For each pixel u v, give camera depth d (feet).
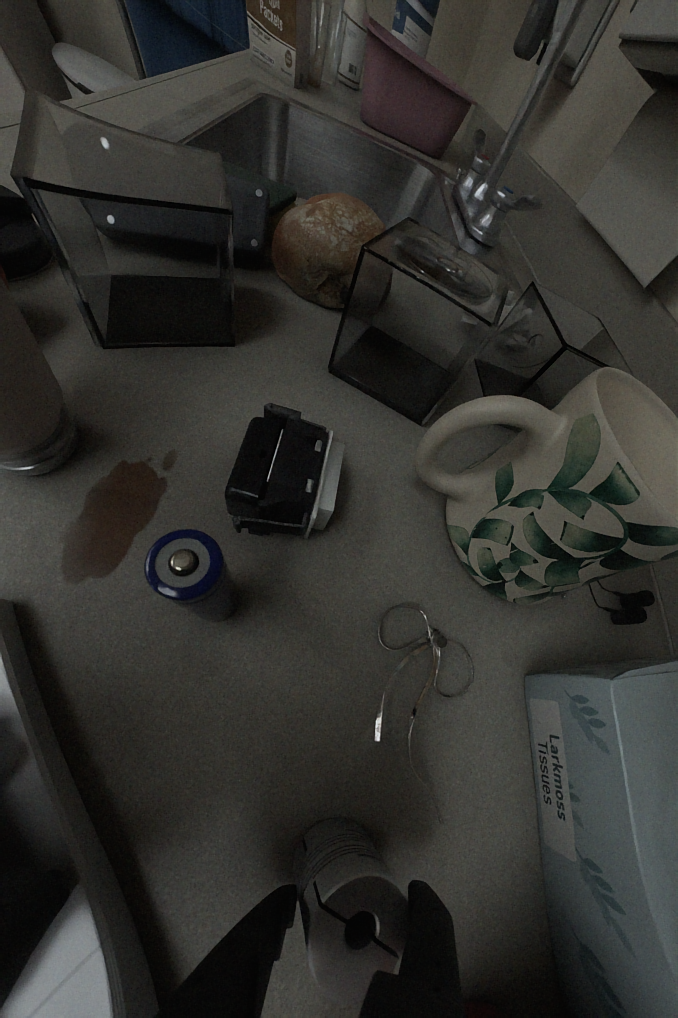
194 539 0.239
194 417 0.511
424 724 0.442
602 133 1.144
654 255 0.784
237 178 0.579
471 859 0.383
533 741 0.474
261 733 0.373
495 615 0.556
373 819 0.371
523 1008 0.328
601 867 0.325
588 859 0.342
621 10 1.177
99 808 0.286
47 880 0.175
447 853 0.378
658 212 0.774
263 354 0.616
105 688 0.334
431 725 0.445
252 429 0.429
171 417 0.497
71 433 0.400
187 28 2.410
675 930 0.273
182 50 2.497
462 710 0.468
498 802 0.428
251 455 0.411
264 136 1.578
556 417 0.354
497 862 0.391
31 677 0.302
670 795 0.339
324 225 0.600
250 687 0.390
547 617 0.595
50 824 0.241
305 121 1.576
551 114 1.502
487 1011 0.307
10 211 0.484
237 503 0.401
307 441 0.438
